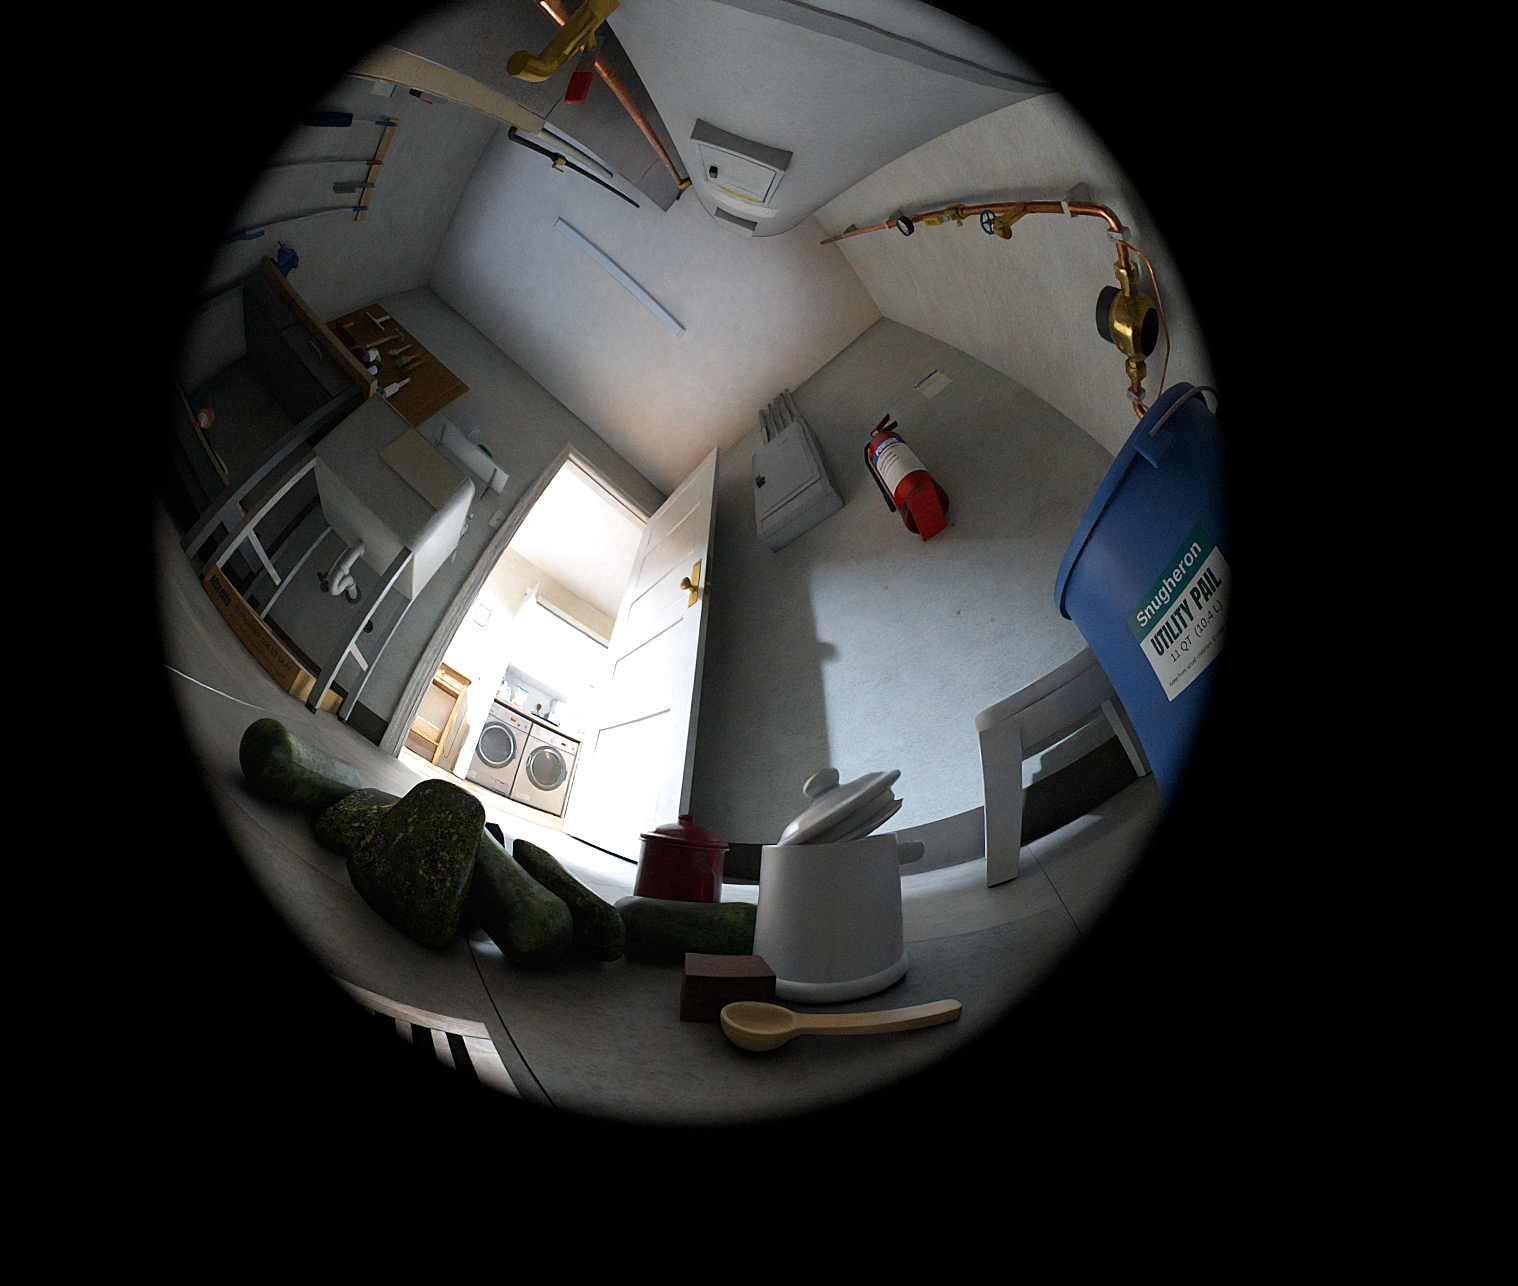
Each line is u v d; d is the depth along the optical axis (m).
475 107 0.261
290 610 0.581
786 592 1.187
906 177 0.524
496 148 1.124
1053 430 0.542
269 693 0.189
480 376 1.872
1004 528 0.605
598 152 0.600
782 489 1.350
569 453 2.228
